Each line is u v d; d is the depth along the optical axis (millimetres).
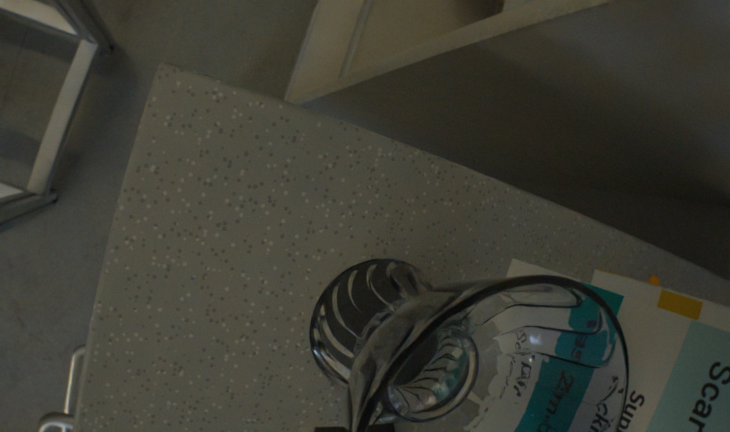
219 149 193
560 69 316
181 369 200
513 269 245
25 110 913
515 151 645
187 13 998
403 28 627
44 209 873
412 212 225
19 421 993
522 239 249
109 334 188
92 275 1015
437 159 226
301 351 218
